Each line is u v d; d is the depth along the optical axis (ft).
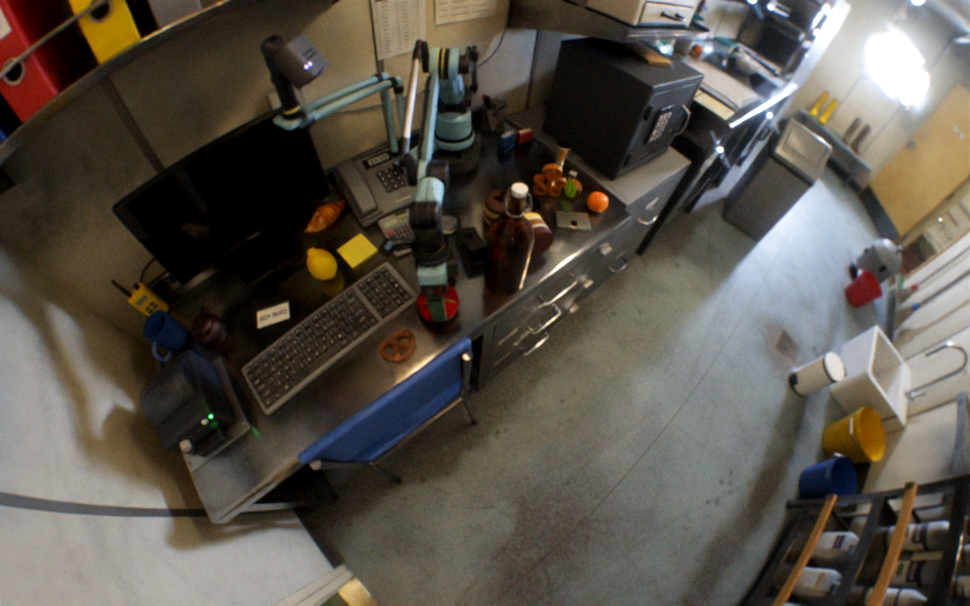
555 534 3.831
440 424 4.379
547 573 3.571
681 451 4.494
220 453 1.738
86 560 0.638
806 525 3.541
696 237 6.652
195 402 1.580
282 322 2.254
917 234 7.054
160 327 1.931
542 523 3.889
